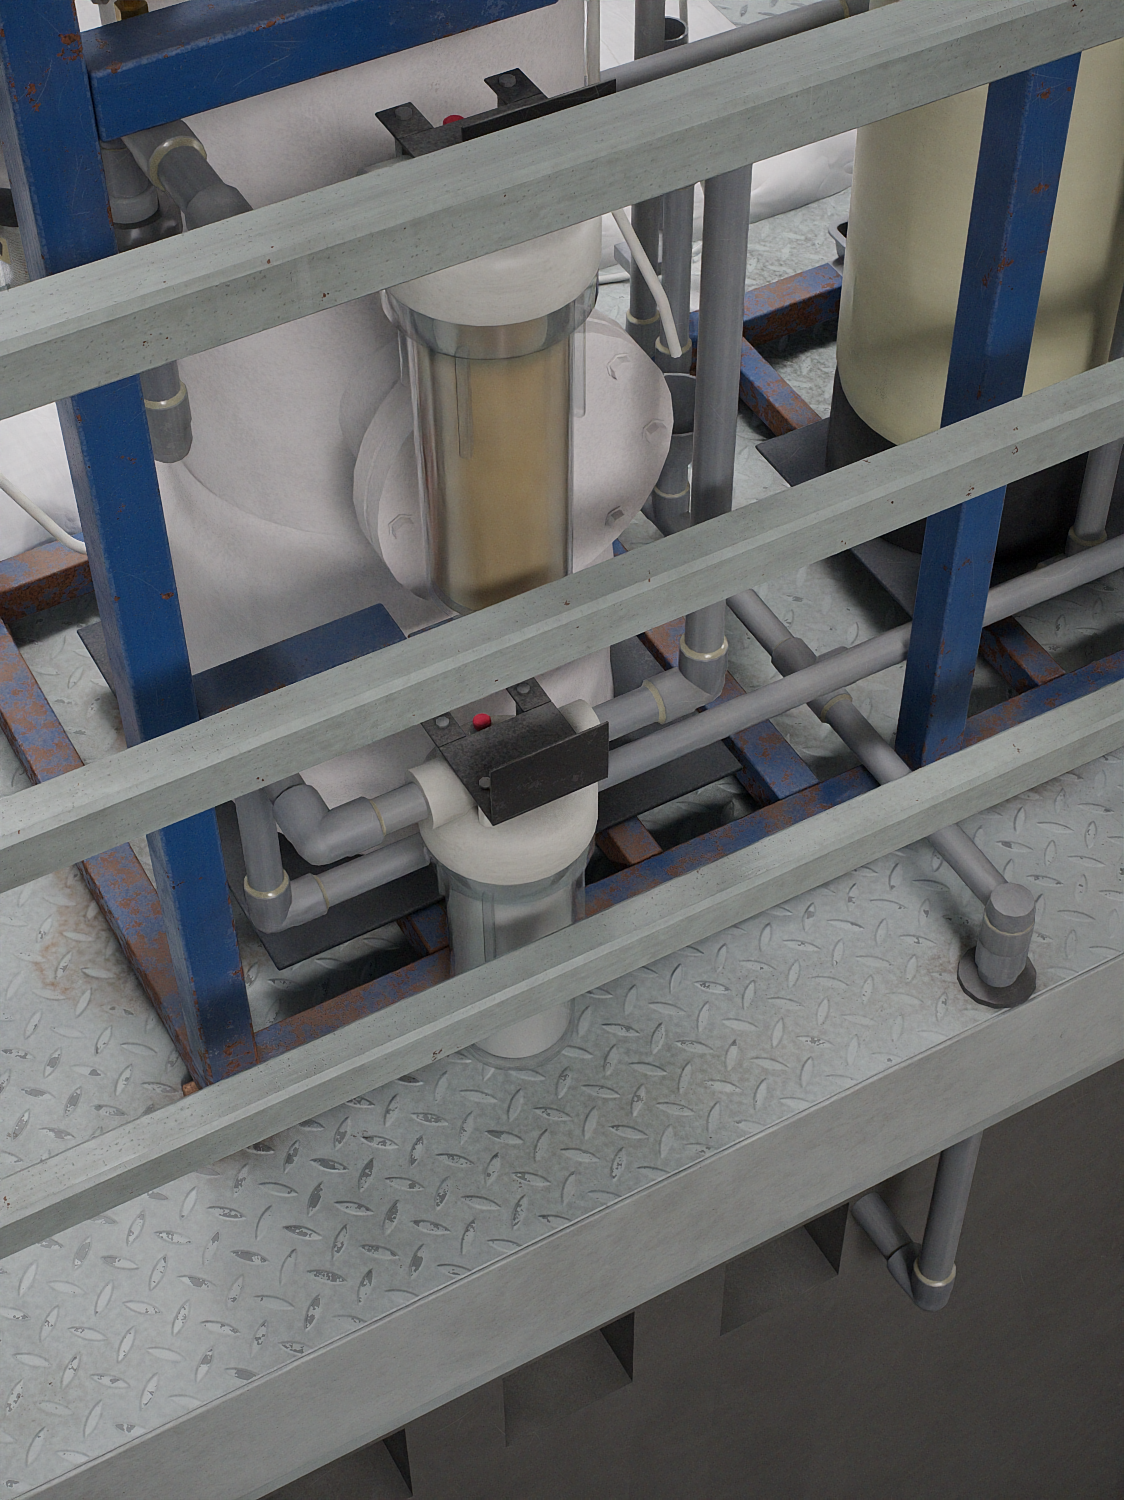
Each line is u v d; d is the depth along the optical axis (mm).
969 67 1198
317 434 1642
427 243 1099
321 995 1930
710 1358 2437
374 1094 1868
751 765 2013
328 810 1562
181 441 1499
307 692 1296
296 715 1285
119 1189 1483
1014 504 2105
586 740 1519
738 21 2867
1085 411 1448
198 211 1216
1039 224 1602
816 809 1977
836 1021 1910
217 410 1668
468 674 1322
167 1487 1743
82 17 2876
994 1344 2816
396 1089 1870
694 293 2524
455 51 1444
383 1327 1745
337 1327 1736
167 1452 1709
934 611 1868
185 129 1260
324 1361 1735
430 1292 1755
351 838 1546
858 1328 2579
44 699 2065
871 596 2225
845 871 1663
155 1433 1684
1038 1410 3052
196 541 1773
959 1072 1941
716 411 1453
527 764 1505
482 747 1572
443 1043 1555
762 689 1912
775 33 2037
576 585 1348
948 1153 2112
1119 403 1457
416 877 1926
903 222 1937
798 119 1163
